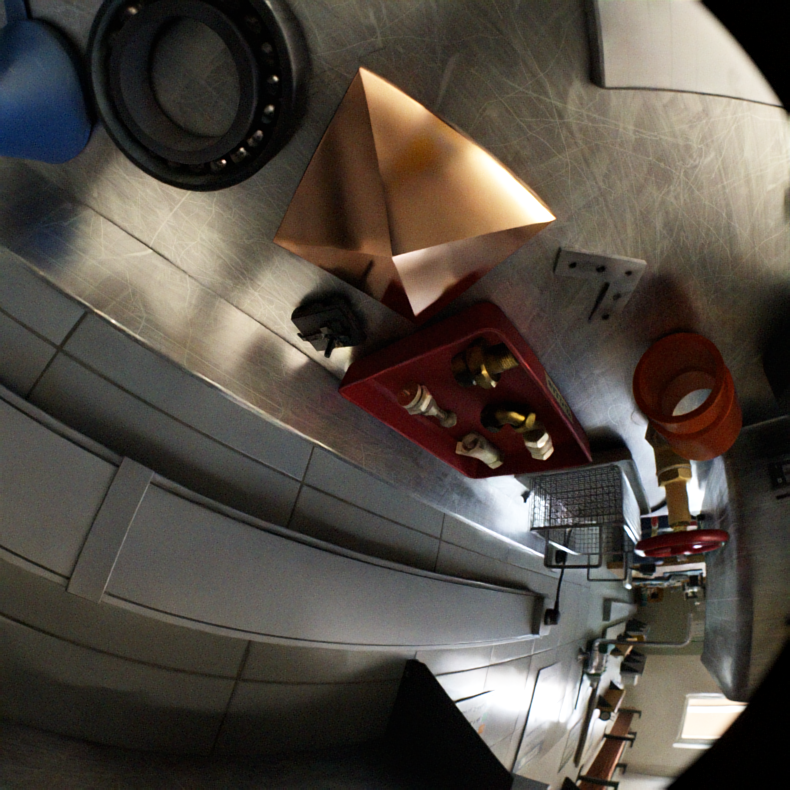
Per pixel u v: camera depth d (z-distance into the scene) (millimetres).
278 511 293
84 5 92
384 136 119
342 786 164
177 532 205
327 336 269
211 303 290
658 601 1784
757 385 157
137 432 237
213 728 187
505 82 104
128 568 178
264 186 191
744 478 167
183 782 125
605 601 1098
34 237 200
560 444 335
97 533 172
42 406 196
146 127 146
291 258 239
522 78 99
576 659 734
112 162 192
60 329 217
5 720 96
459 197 131
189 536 209
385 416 348
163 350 252
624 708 1431
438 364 289
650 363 187
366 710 273
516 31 83
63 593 167
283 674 241
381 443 375
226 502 266
